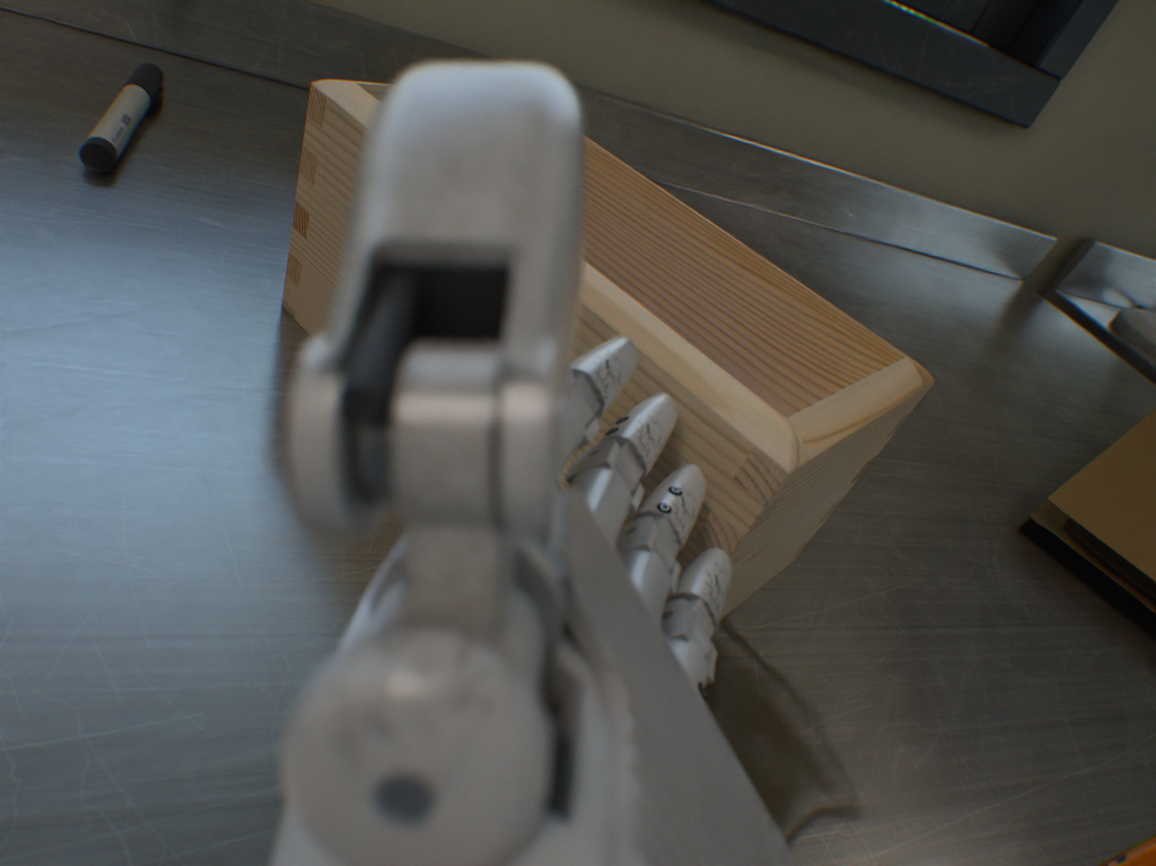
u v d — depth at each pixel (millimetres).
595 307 230
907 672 313
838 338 292
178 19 528
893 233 817
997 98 746
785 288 301
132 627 215
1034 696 330
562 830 54
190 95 499
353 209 59
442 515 52
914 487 435
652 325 226
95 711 195
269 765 199
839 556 358
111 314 311
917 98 741
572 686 71
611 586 88
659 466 228
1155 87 803
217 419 287
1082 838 277
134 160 411
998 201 855
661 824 61
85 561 225
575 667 71
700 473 204
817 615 321
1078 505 438
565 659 70
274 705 212
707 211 694
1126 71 780
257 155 466
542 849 52
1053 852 268
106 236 350
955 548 400
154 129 446
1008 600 380
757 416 208
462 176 57
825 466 233
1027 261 897
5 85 425
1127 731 333
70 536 229
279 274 376
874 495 412
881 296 682
